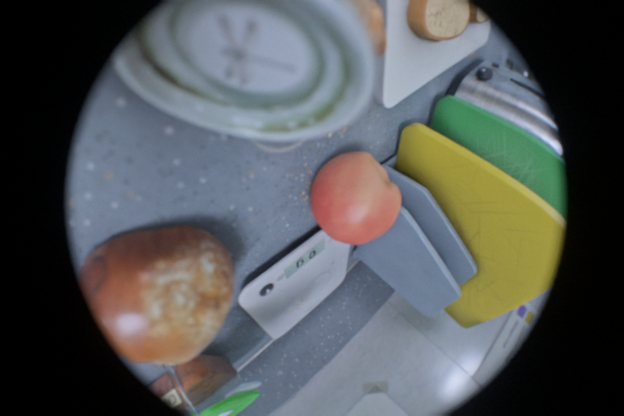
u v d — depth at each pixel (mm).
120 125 88
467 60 309
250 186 163
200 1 55
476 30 252
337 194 168
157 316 97
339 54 73
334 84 90
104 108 79
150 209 119
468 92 288
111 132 87
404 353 382
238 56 81
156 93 86
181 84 92
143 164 105
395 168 307
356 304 428
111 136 88
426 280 277
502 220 199
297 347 389
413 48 184
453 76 303
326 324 410
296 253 233
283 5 58
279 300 271
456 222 256
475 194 214
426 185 271
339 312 422
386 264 344
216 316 123
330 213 173
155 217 124
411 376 355
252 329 312
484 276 254
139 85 77
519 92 257
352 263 473
